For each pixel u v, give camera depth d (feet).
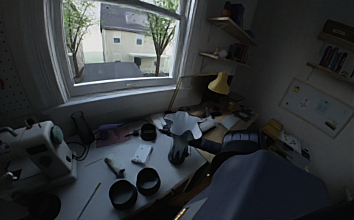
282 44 3.221
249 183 0.302
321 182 0.290
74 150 1.583
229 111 4.255
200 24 2.445
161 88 2.840
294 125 3.512
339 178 2.097
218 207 0.289
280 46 3.301
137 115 2.826
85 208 0.961
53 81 1.241
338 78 1.956
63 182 1.041
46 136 0.820
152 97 2.771
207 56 3.094
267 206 0.234
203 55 3.189
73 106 1.567
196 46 2.772
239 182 0.330
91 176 1.333
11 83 0.759
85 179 1.265
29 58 0.845
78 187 1.136
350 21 1.188
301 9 2.258
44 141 0.792
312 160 3.012
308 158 2.425
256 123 4.834
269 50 3.668
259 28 3.679
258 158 0.407
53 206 0.744
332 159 2.385
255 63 4.267
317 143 2.851
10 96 0.797
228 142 0.755
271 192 0.272
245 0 2.896
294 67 3.124
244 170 0.390
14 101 0.866
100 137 1.903
